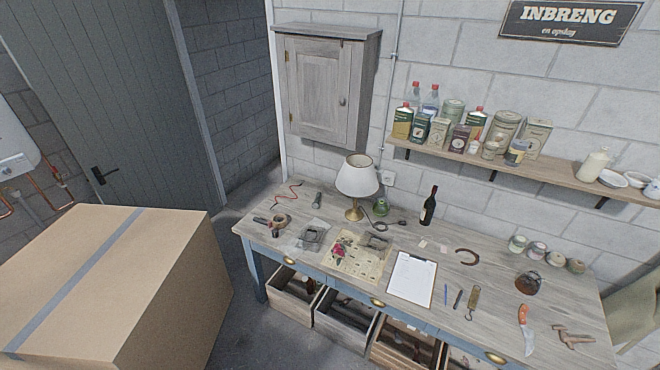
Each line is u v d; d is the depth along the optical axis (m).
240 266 2.612
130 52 1.943
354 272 1.540
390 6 1.372
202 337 1.870
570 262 1.540
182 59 2.321
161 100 2.234
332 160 2.067
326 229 1.799
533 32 1.165
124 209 1.848
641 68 1.082
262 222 1.792
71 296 1.344
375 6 1.403
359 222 1.857
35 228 1.895
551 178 1.222
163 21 2.071
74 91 1.739
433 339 2.092
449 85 1.432
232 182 3.478
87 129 1.857
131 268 1.476
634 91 1.125
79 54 1.707
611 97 1.166
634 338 1.475
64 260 1.512
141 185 2.300
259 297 2.272
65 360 1.148
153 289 1.379
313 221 1.856
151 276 1.438
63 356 1.132
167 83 2.236
